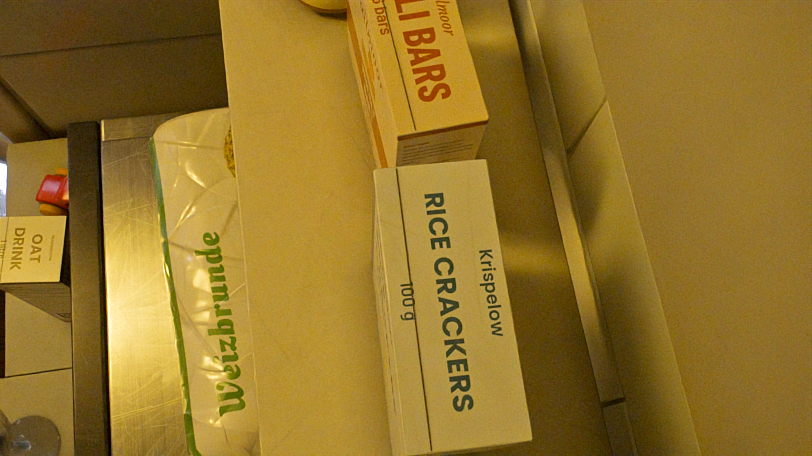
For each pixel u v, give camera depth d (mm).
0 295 1832
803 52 233
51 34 818
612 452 463
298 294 455
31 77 890
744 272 285
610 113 394
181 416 649
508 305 306
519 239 474
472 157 396
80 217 701
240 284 562
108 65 892
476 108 356
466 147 381
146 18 818
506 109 503
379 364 445
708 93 293
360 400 438
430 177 322
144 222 701
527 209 481
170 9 810
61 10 782
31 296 804
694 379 338
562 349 454
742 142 274
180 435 645
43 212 952
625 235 395
